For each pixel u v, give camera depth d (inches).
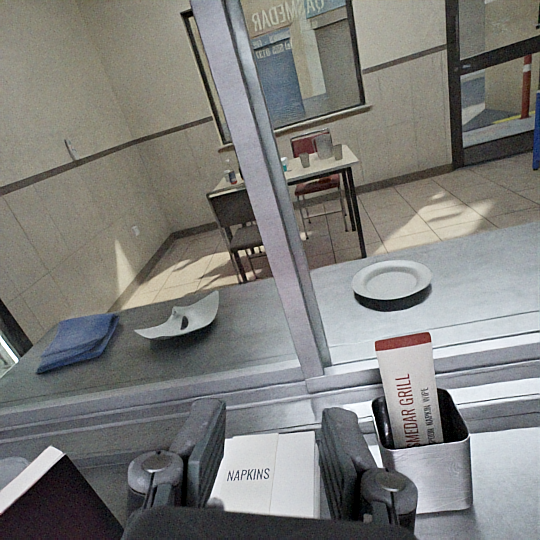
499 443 16.47
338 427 5.16
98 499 12.27
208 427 4.99
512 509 14.17
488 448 16.41
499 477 15.26
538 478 14.86
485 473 15.54
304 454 16.66
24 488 10.56
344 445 4.70
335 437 4.93
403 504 3.70
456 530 14.05
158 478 3.81
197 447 4.50
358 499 4.37
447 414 15.33
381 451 13.67
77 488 11.66
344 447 4.66
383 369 13.88
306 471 15.91
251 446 17.79
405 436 14.69
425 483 13.83
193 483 4.22
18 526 10.36
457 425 14.37
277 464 16.59
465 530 13.98
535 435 16.36
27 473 11.03
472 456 16.29
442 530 14.17
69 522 11.49
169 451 4.32
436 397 14.09
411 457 13.20
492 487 15.01
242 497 15.62
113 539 12.77
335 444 4.78
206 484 4.61
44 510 10.88
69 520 11.49
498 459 15.89
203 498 4.42
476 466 15.88
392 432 14.93
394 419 14.54
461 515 14.44
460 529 14.05
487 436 16.90
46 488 10.89
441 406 15.33
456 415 14.19
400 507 3.69
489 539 13.55
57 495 11.16
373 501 3.72
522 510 14.07
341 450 4.62
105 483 20.47
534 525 13.58
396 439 14.93
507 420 17.31
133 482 3.82
